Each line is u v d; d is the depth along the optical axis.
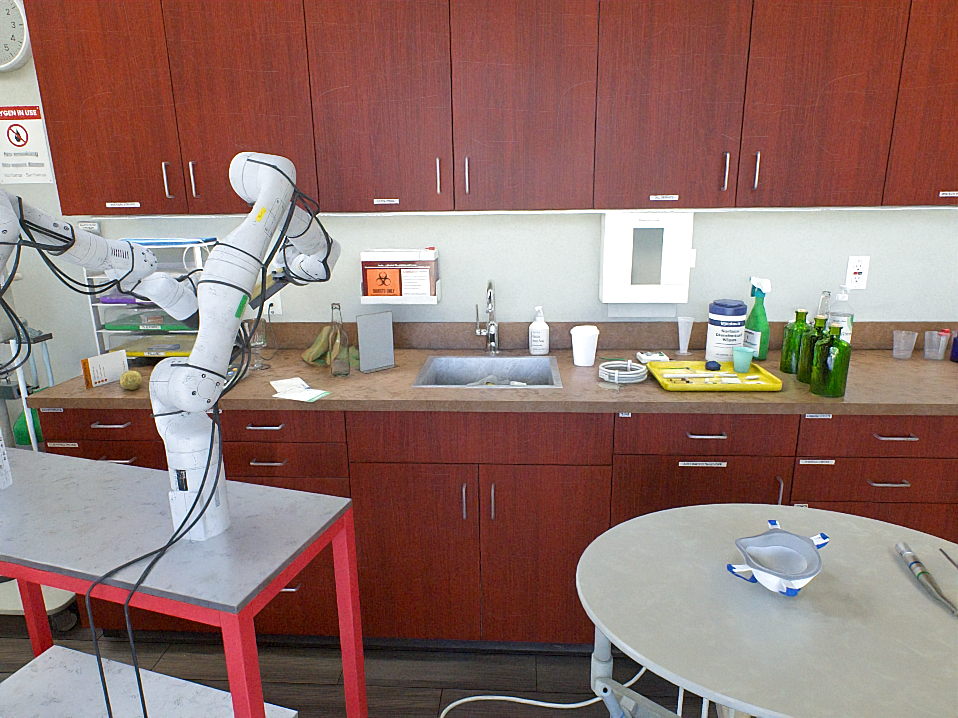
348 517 1.246
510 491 1.752
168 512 1.209
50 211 2.205
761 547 0.984
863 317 2.129
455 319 2.217
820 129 1.683
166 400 1.049
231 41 1.716
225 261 1.088
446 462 1.741
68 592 2.108
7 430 2.071
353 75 1.719
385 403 1.675
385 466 1.756
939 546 1.052
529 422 1.696
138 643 2.036
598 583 0.963
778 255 2.093
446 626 1.880
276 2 1.684
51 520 1.185
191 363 1.036
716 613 0.891
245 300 1.113
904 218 2.039
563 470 1.726
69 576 1.036
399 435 1.729
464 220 2.126
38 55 1.756
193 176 1.789
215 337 1.066
